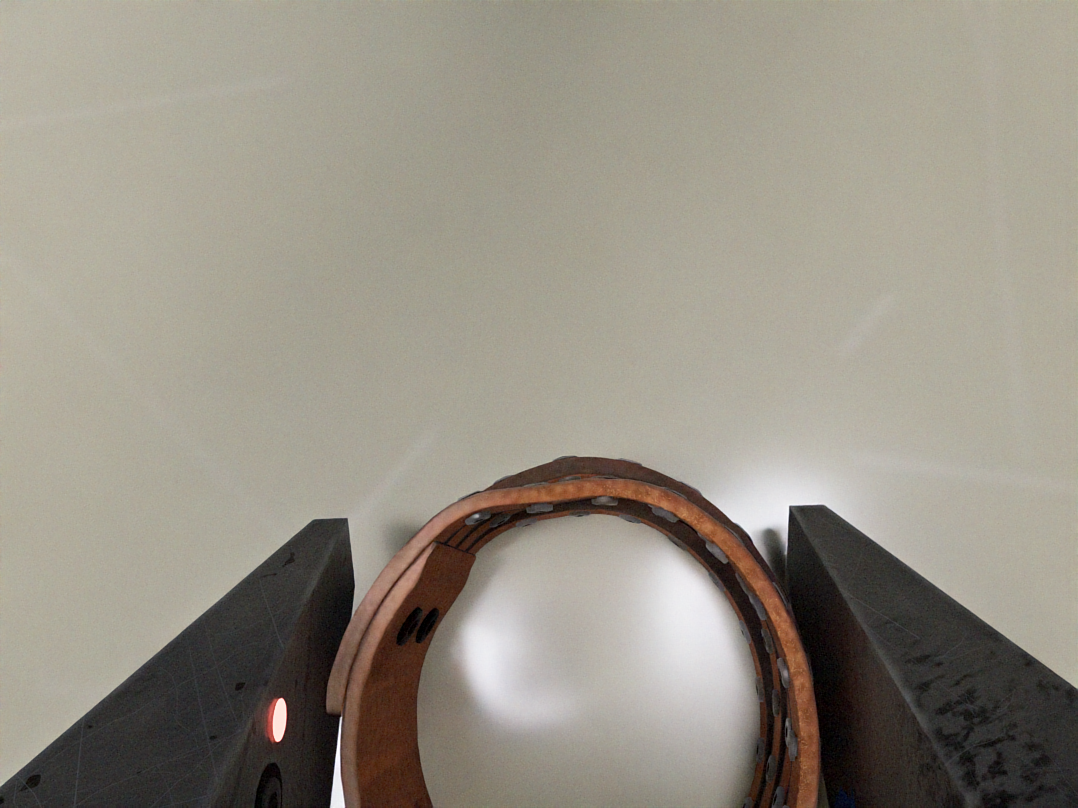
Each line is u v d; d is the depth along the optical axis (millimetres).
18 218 172
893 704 87
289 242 164
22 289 168
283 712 94
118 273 167
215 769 79
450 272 159
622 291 155
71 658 149
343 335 158
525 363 153
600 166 161
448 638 143
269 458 154
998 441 141
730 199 157
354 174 166
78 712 147
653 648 139
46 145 176
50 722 147
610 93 165
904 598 101
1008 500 139
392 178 165
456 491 149
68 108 177
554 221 160
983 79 157
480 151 165
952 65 159
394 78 171
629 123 163
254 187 168
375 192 165
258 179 168
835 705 106
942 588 137
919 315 148
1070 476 139
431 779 138
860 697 97
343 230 164
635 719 137
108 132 175
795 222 154
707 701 136
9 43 183
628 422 149
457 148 165
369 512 150
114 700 89
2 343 166
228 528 152
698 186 158
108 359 162
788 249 153
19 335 166
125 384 161
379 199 165
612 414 149
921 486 141
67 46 181
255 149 170
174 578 151
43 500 157
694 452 146
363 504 150
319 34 175
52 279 168
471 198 163
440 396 154
